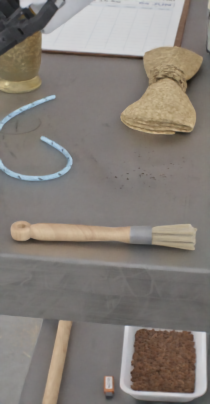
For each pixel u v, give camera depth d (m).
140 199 1.128
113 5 1.667
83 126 1.285
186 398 1.857
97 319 1.093
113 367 1.965
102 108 1.332
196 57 1.452
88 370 1.956
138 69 1.447
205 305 1.066
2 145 1.237
